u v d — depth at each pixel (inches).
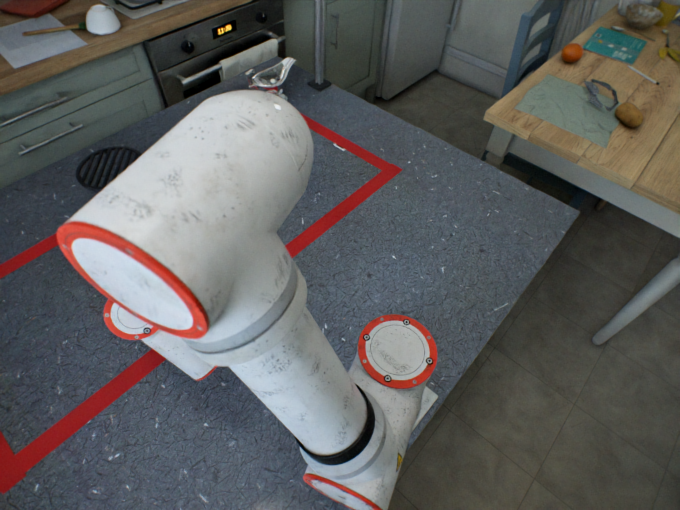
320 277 37.77
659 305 70.74
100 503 26.30
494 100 109.00
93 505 26.21
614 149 49.33
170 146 11.41
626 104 51.91
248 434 29.24
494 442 56.25
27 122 49.11
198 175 10.85
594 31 69.64
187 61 58.76
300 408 16.10
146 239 9.55
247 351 12.90
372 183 45.72
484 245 40.70
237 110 12.49
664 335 67.14
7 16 52.93
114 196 10.17
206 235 10.43
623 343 66.06
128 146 48.48
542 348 65.15
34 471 27.28
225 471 27.73
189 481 27.28
